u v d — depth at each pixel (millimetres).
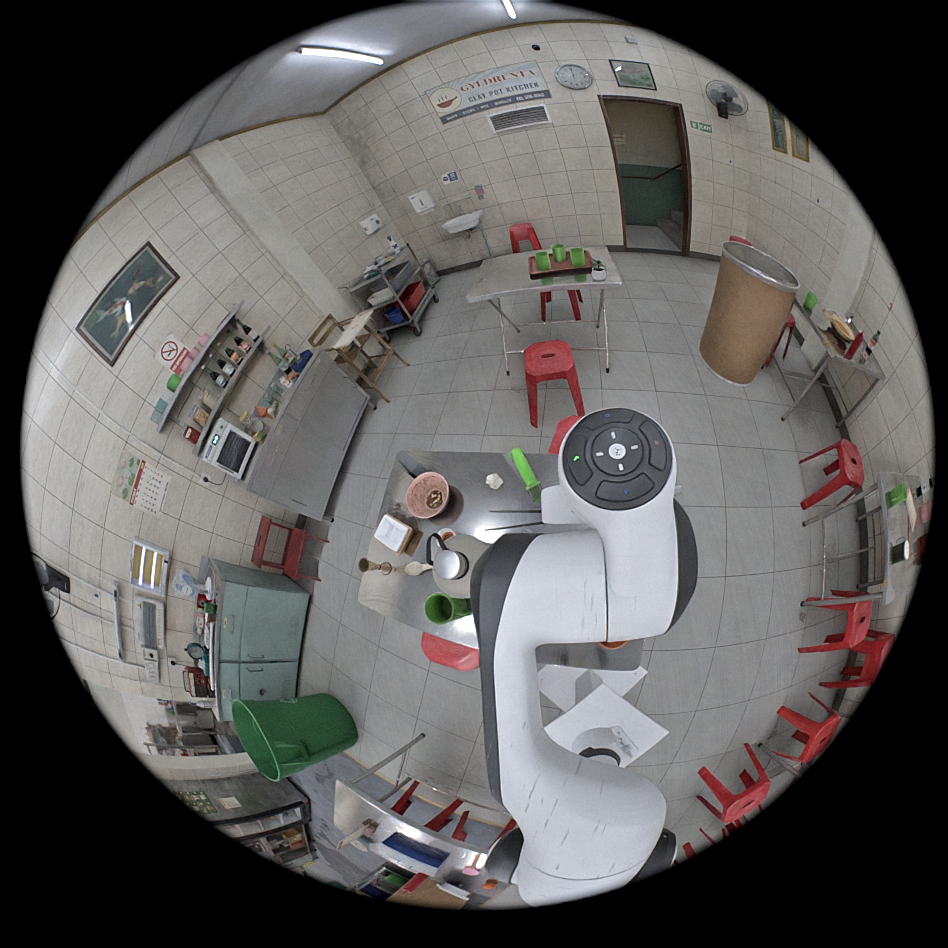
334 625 1508
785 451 927
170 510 898
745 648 614
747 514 945
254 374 1527
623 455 135
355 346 2054
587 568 154
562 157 1484
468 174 1900
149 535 703
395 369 2570
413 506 806
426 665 1213
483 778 714
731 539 942
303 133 832
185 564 944
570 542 178
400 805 475
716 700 537
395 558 789
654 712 678
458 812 541
